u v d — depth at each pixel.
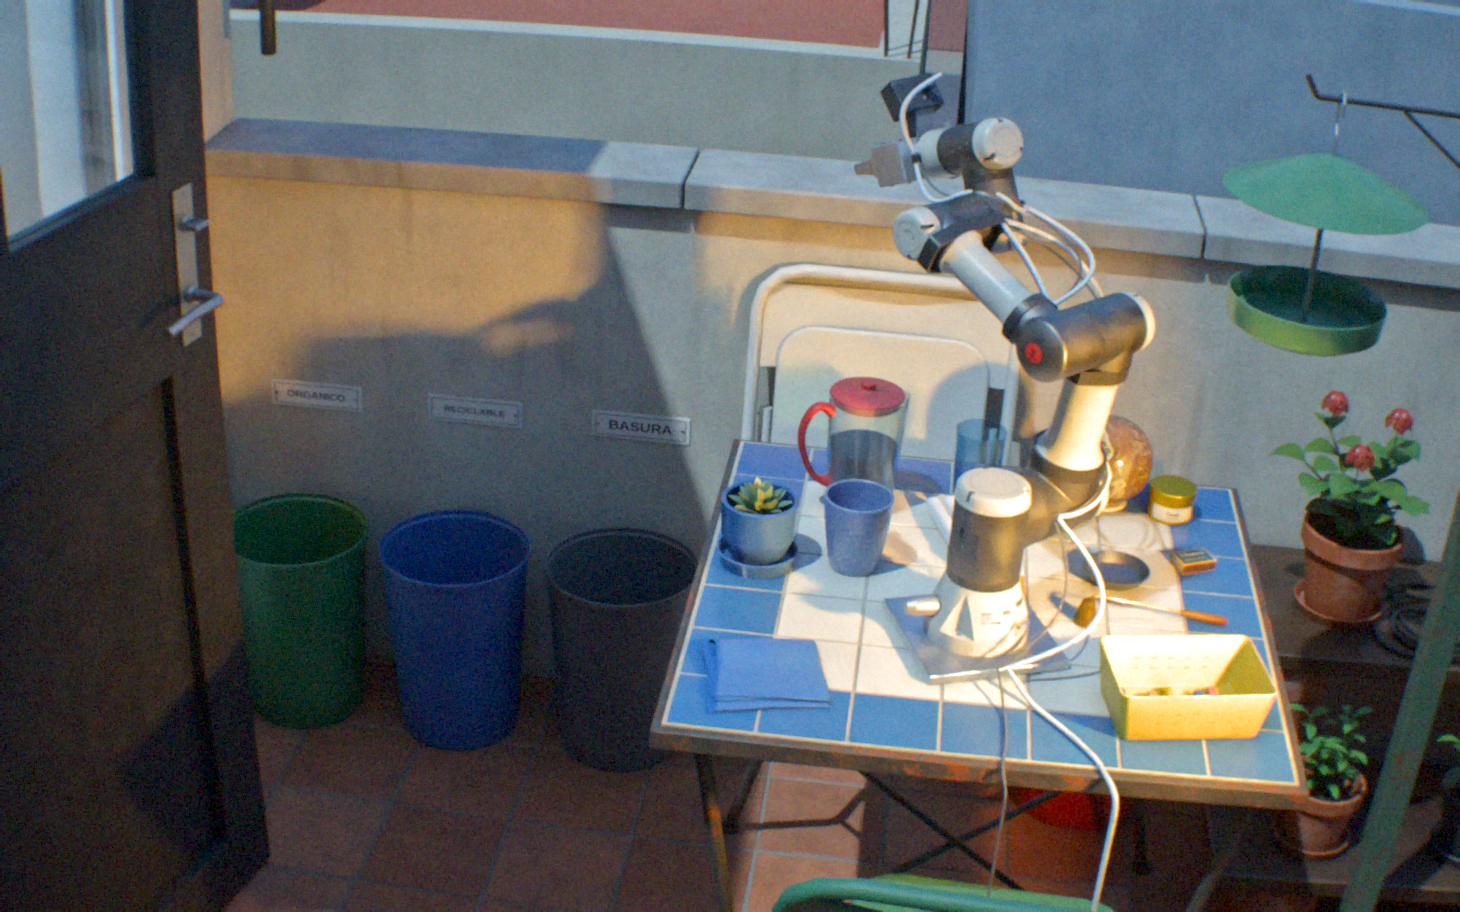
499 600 3.009
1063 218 2.814
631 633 2.957
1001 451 2.952
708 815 2.143
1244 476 2.994
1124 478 2.476
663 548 3.142
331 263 3.026
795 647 2.155
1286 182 1.992
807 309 2.933
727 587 2.303
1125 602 2.253
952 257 2.084
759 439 3.019
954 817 3.035
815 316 2.937
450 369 3.088
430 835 2.920
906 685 2.123
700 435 3.086
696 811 3.020
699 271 2.952
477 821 2.962
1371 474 2.777
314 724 3.158
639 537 3.153
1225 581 2.372
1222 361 2.907
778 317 2.937
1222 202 2.933
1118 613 2.288
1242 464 2.984
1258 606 2.319
